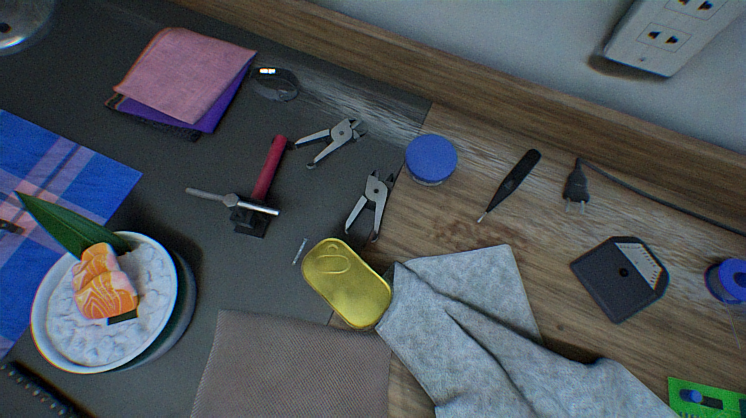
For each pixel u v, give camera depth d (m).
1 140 0.565
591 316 0.485
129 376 0.455
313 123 0.584
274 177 0.550
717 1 0.322
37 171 0.548
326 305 0.487
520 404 0.417
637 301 0.487
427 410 0.445
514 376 0.452
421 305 0.466
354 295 0.412
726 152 0.470
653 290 0.492
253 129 0.579
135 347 0.420
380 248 0.514
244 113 0.589
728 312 0.474
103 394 0.448
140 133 0.574
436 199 0.541
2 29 0.611
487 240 0.520
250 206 0.439
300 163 0.559
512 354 0.434
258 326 0.474
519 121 0.555
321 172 0.554
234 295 0.490
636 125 0.483
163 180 0.547
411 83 0.583
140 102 0.576
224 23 0.653
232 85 0.585
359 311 0.406
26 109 0.587
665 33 0.360
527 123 0.552
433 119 0.588
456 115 0.591
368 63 0.585
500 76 0.508
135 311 0.431
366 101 0.599
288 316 0.481
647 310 0.489
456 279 0.494
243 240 0.516
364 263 0.424
